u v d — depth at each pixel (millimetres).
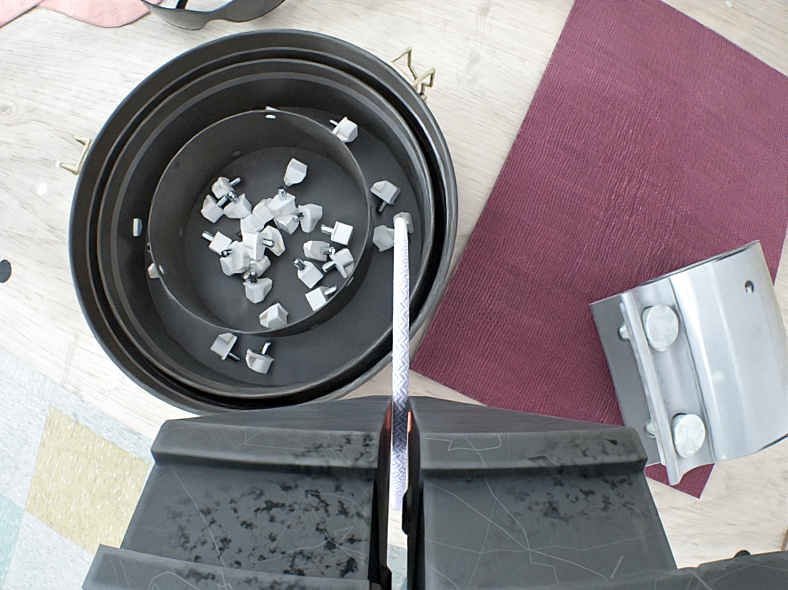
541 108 335
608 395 311
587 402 311
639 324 249
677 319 252
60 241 333
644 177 328
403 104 284
